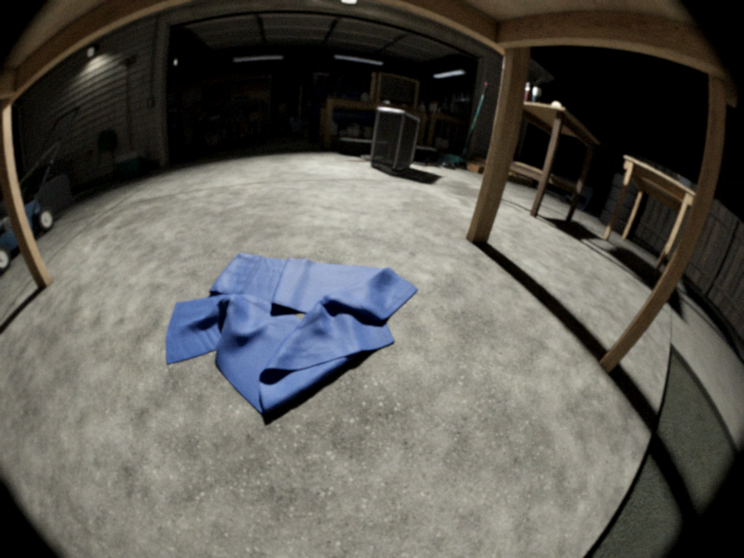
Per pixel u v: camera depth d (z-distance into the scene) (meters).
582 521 0.093
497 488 0.181
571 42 0.215
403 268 0.590
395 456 0.231
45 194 0.552
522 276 0.621
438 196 1.280
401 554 0.123
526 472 0.191
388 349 0.377
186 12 1.081
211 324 0.362
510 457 0.215
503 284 0.573
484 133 3.418
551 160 1.069
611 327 0.435
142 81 1.415
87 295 0.336
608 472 0.138
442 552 0.121
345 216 0.850
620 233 1.868
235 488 0.166
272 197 0.995
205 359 0.308
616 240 1.508
